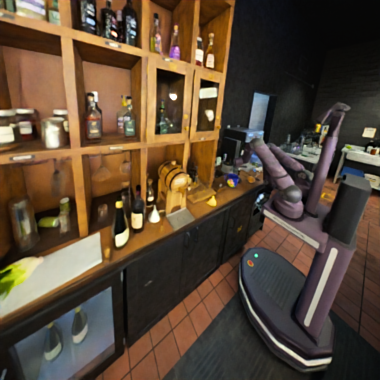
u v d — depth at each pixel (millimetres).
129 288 697
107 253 596
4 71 647
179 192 847
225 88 1625
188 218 865
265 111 2687
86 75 837
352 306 1082
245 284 1013
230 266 1329
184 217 872
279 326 813
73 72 554
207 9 995
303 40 2582
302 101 3221
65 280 527
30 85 714
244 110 1940
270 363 811
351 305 1088
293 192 740
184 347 855
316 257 752
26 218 606
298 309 830
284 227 793
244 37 1632
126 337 879
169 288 894
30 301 464
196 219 865
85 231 706
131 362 791
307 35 2640
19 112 632
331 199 2511
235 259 1395
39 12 541
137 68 782
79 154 621
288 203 763
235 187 1257
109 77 906
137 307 765
